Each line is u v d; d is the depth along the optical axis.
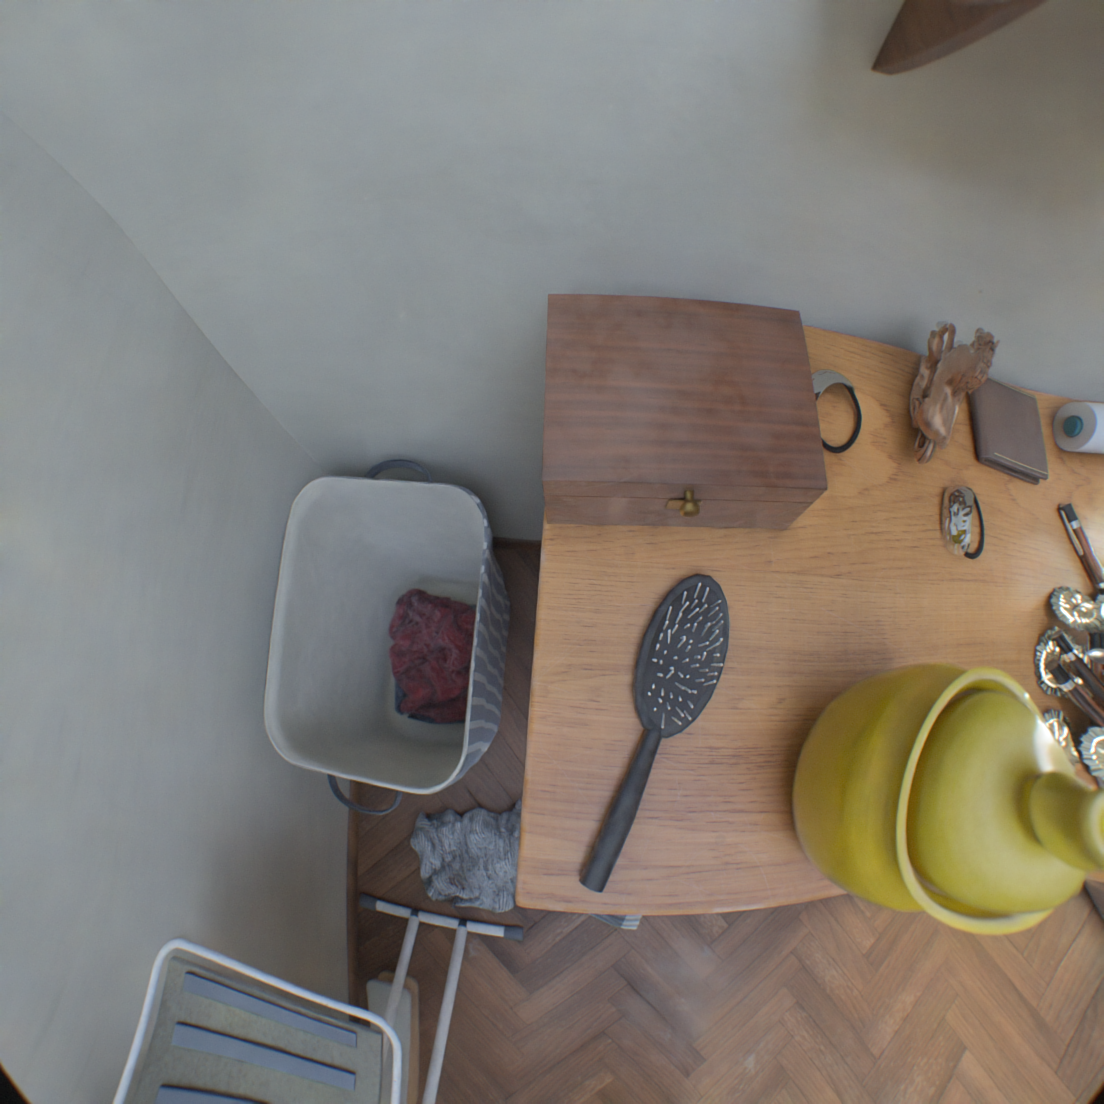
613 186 0.404
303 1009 0.368
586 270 0.501
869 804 0.249
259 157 0.363
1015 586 0.405
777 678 0.404
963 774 0.196
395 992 0.916
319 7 0.246
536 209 0.436
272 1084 0.348
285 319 0.591
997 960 1.003
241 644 0.760
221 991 0.368
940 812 0.198
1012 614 0.399
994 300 0.395
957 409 0.385
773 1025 1.013
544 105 0.337
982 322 0.428
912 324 0.473
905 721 0.255
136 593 0.505
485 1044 1.033
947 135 0.272
